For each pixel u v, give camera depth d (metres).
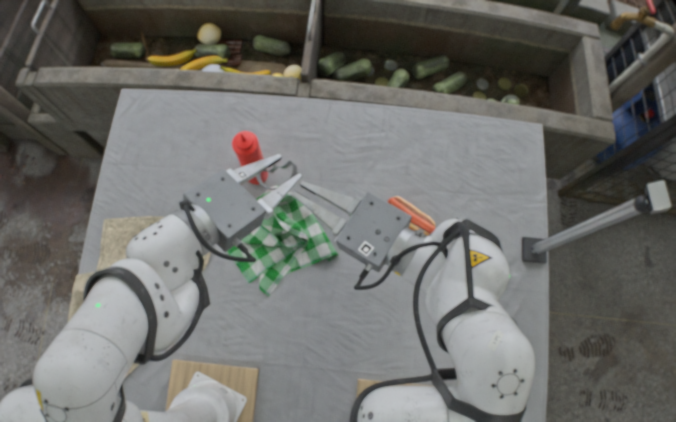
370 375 0.839
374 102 1.048
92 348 0.337
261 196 0.889
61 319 1.577
